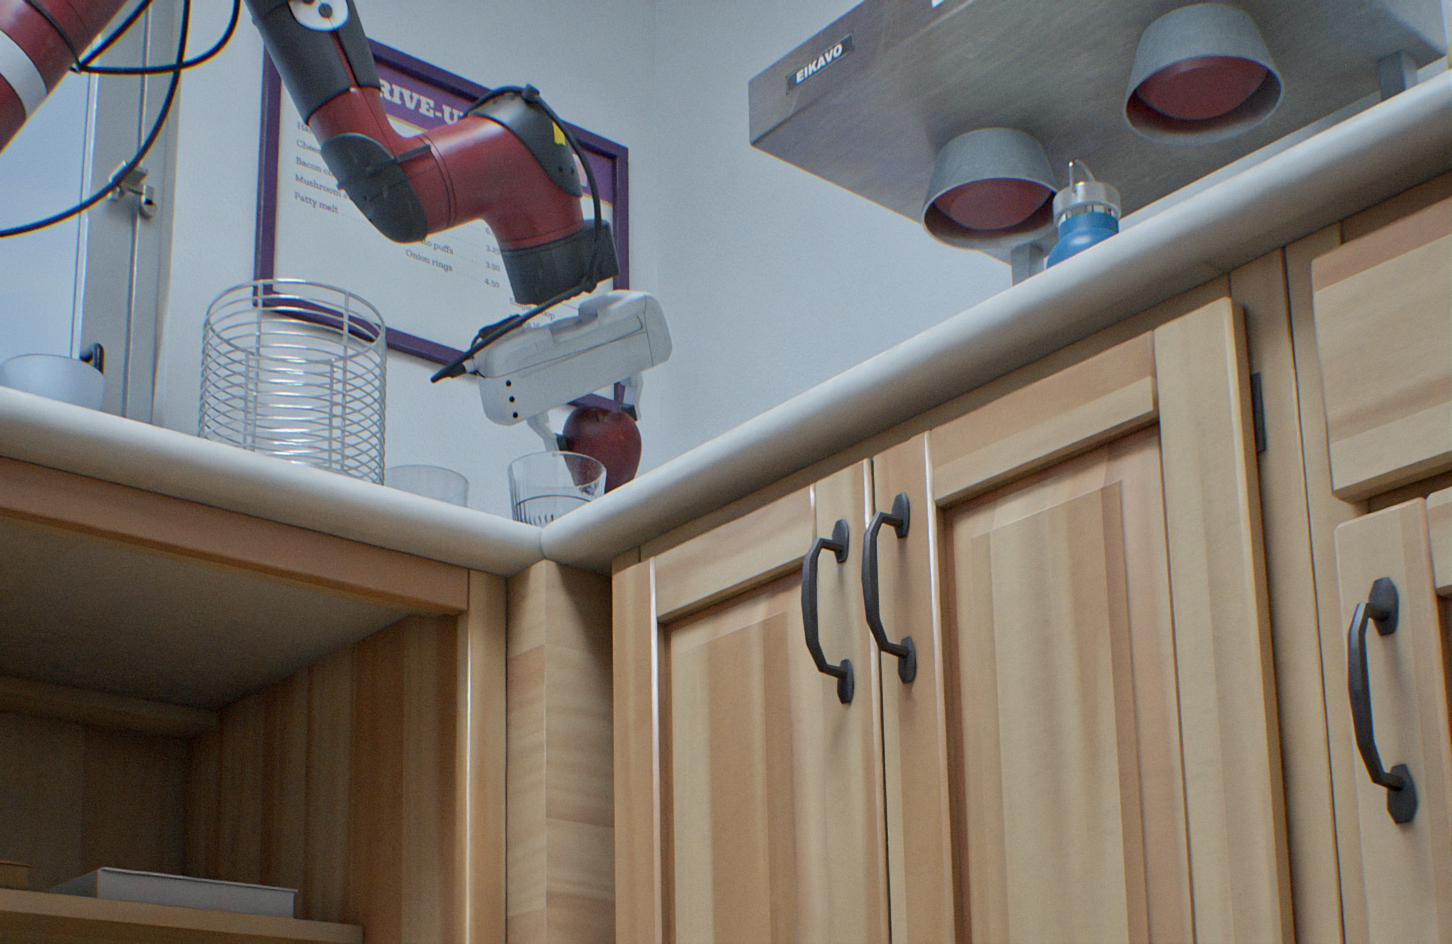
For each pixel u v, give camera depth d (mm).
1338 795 1043
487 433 2392
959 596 1262
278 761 1880
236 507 1457
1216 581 1094
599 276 1787
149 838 2005
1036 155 1751
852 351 2302
